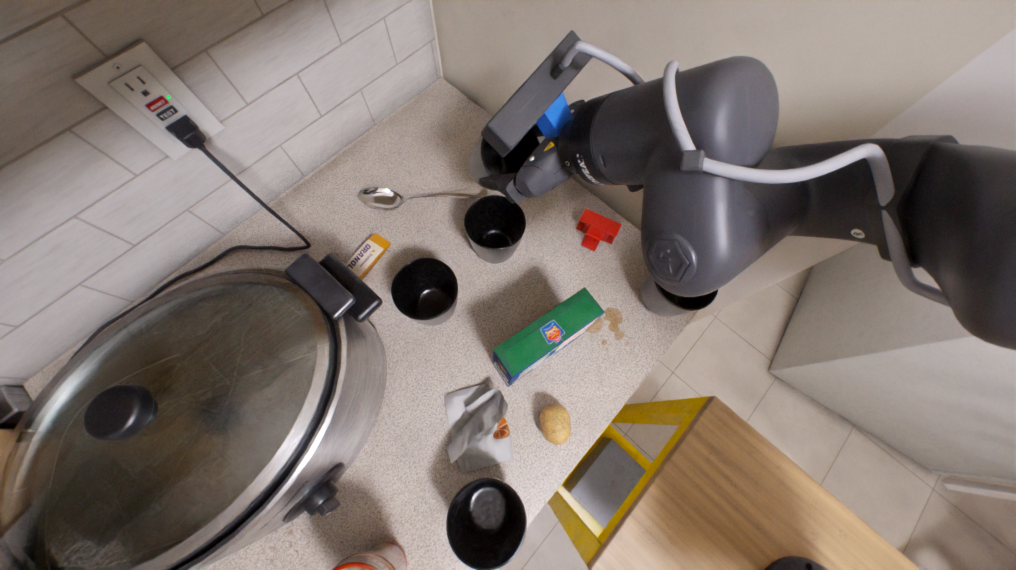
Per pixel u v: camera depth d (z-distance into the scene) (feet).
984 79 0.821
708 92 0.707
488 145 1.709
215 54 1.374
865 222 0.836
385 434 1.622
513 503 1.472
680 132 0.727
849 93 1.002
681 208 0.808
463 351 1.751
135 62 1.214
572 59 1.100
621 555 1.590
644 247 0.940
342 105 1.922
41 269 1.418
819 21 0.944
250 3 1.350
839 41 0.943
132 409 0.916
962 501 4.311
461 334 1.777
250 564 1.454
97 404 0.915
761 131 0.755
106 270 1.598
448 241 1.939
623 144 0.887
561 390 1.703
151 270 1.749
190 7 1.237
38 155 1.202
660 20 1.210
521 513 1.328
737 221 0.786
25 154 1.179
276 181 1.932
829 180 0.859
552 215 2.006
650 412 2.416
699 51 1.193
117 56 1.174
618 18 1.303
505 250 1.666
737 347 4.848
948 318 2.954
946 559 4.113
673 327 1.815
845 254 4.712
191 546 0.976
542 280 1.880
